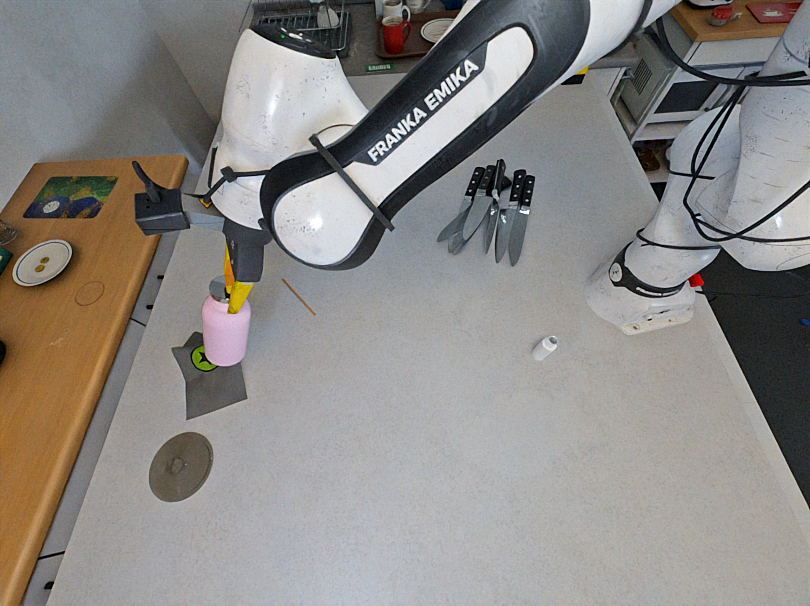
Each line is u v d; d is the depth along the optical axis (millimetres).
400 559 554
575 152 964
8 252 884
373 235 252
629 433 622
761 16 1256
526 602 521
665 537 549
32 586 611
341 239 246
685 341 696
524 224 844
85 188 998
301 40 263
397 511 585
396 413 661
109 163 1046
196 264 853
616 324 715
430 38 1340
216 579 555
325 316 766
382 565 552
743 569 526
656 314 695
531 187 890
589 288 743
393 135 208
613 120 1022
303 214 234
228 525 589
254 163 307
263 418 670
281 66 254
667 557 537
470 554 553
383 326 747
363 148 213
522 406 654
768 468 586
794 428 1408
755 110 350
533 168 944
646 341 700
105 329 778
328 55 270
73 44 1210
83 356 750
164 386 711
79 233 919
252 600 540
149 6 1539
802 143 334
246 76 262
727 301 1682
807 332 1590
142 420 681
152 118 1573
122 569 568
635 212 855
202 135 1953
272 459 634
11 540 594
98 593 555
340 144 217
